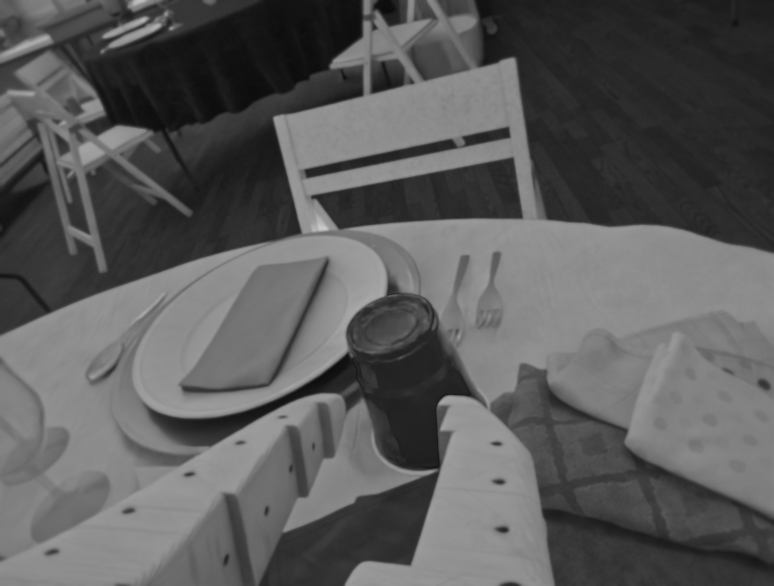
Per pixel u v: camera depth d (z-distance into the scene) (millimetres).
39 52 5529
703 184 1891
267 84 2777
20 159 4109
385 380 398
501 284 577
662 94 2443
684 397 366
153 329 660
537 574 63
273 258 712
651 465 359
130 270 2752
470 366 506
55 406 659
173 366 612
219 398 542
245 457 90
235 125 4018
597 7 3545
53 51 5948
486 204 2212
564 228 605
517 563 64
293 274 669
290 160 1154
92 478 548
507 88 992
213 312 678
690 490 346
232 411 510
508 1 4261
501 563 64
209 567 77
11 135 4087
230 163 3458
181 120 2858
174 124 2857
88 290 2727
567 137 2415
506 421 422
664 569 333
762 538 319
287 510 99
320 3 2714
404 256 636
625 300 507
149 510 78
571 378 394
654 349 433
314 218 1201
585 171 2172
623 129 2322
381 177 1115
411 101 1052
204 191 3239
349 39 2924
